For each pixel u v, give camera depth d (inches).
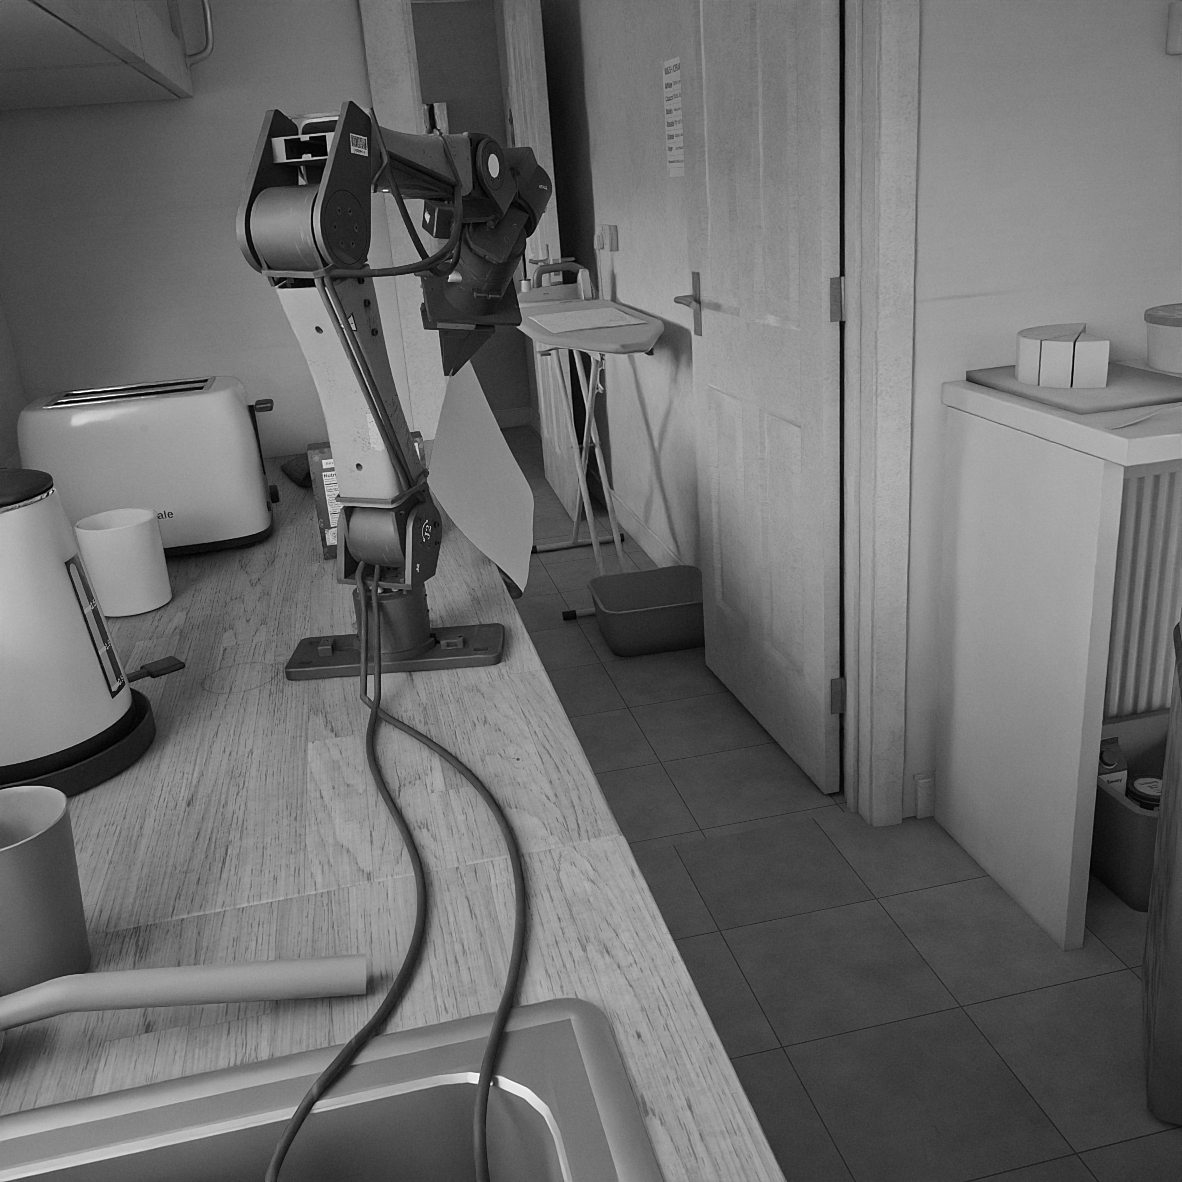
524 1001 23.38
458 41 223.85
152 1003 22.70
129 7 45.03
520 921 25.47
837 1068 68.70
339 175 33.48
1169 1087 61.70
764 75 87.28
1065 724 72.92
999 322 81.52
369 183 34.84
